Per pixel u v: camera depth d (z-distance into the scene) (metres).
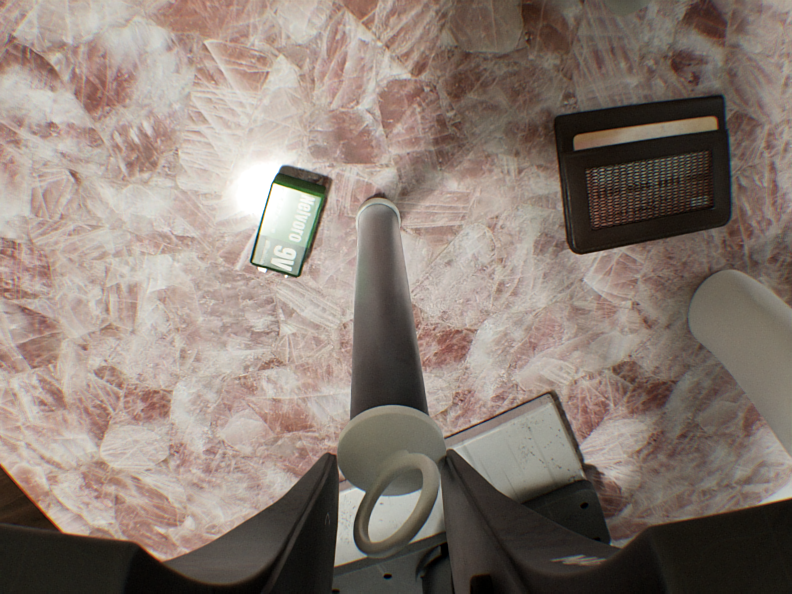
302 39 0.267
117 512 0.388
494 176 0.298
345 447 0.137
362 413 0.137
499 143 0.291
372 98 0.280
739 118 0.285
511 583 0.073
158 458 0.367
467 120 0.286
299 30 0.265
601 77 0.277
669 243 0.316
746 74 0.275
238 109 0.280
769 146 0.292
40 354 0.333
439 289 0.323
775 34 0.264
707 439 0.378
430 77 0.277
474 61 0.274
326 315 0.328
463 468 0.126
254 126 0.284
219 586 0.054
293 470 0.372
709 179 0.294
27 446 0.363
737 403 0.366
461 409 0.356
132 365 0.337
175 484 0.376
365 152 0.291
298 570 0.090
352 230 0.308
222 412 0.352
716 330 0.298
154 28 0.260
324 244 0.311
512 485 0.369
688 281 0.326
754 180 0.300
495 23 0.266
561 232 0.312
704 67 0.274
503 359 0.343
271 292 0.321
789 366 0.236
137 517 0.390
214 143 0.286
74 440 0.361
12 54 0.258
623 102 0.283
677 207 0.300
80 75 0.267
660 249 0.317
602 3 0.261
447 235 0.311
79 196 0.294
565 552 0.075
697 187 0.295
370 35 0.267
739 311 0.283
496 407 0.357
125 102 0.275
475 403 0.355
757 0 0.256
